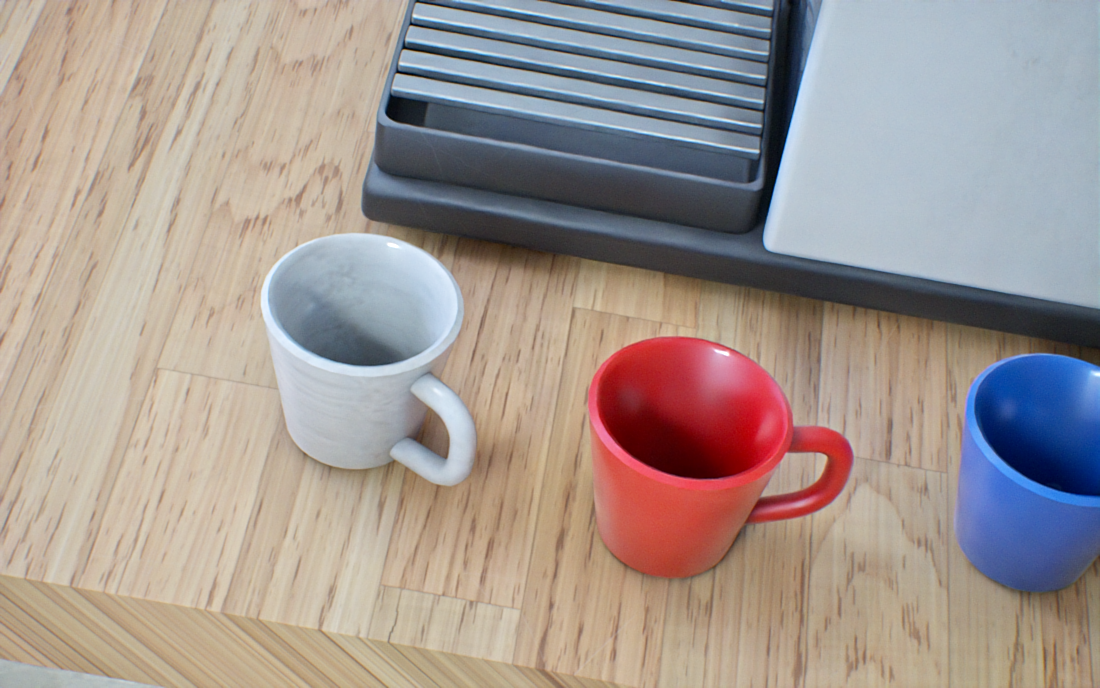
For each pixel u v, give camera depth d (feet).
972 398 2.129
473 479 2.215
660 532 2.079
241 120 2.561
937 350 2.424
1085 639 2.162
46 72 2.581
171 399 2.244
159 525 2.129
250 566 2.106
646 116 2.521
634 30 2.508
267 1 2.724
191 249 2.401
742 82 2.586
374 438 2.155
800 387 2.360
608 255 2.421
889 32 2.171
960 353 2.425
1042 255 2.341
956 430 2.342
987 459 2.080
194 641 2.100
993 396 2.173
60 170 2.466
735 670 2.086
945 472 2.297
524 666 2.061
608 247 2.413
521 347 2.354
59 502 2.135
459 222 2.417
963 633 2.150
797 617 2.139
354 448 2.165
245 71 2.625
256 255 2.406
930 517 2.250
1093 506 2.052
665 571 2.135
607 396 2.108
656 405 2.176
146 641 2.110
